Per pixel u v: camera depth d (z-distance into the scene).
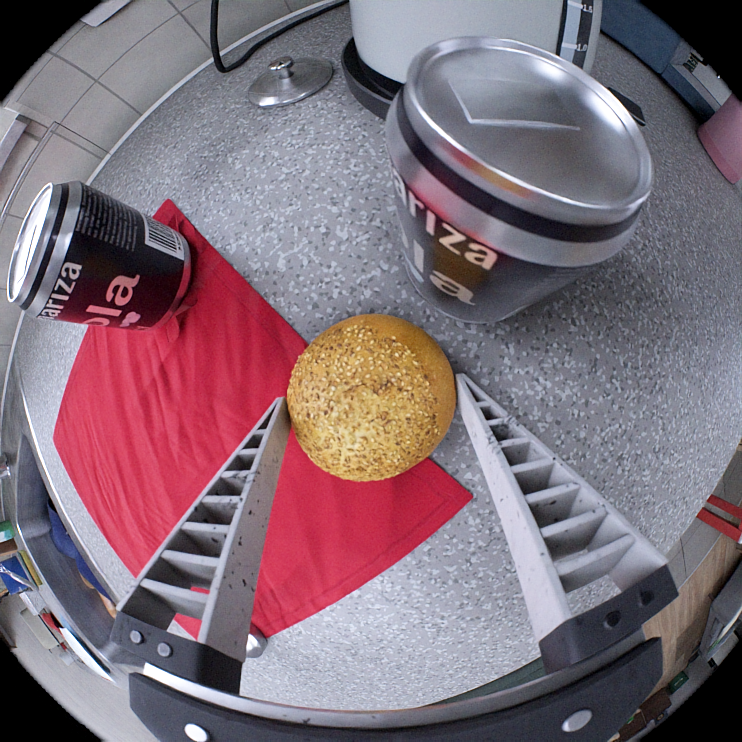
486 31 0.066
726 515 0.770
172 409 0.176
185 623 0.183
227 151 0.172
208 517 0.092
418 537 0.156
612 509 0.063
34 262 0.061
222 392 0.170
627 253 0.138
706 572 0.763
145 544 0.184
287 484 0.165
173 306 0.157
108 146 0.183
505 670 0.147
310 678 0.168
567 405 0.146
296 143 0.165
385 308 0.159
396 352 0.126
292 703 0.172
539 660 0.814
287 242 0.165
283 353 0.165
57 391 0.202
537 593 0.057
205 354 0.172
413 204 0.063
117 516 0.189
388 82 0.129
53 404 0.204
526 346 0.149
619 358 0.141
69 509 0.206
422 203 0.058
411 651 0.157
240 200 0.170
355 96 0.155
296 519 0.165
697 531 0.828
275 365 0.166
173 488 0.177
